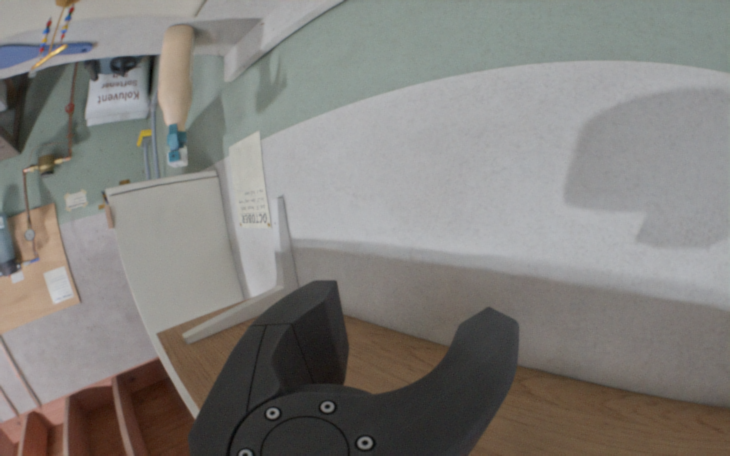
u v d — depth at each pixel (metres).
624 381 0.214
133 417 1.178
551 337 0.257
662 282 0.174
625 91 0.142
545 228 0.231
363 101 0.301
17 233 0.713
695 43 0.077
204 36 0.316
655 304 0.182
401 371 0.301
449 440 0.066
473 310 0.307
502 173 0.239
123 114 1.030
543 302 0.253
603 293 0.212
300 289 0.139
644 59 0.118
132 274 0.493
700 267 0.147
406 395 0.079
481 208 0.264
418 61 0.241
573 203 0.208
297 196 0.436
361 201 0.356
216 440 0.064
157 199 0.511
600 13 0.118
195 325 0.432
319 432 0.069
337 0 0.240
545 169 0.213
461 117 0.241
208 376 0.296
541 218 0.231
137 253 0.497
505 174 0.237
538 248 0.241
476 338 0.103
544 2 0.141
